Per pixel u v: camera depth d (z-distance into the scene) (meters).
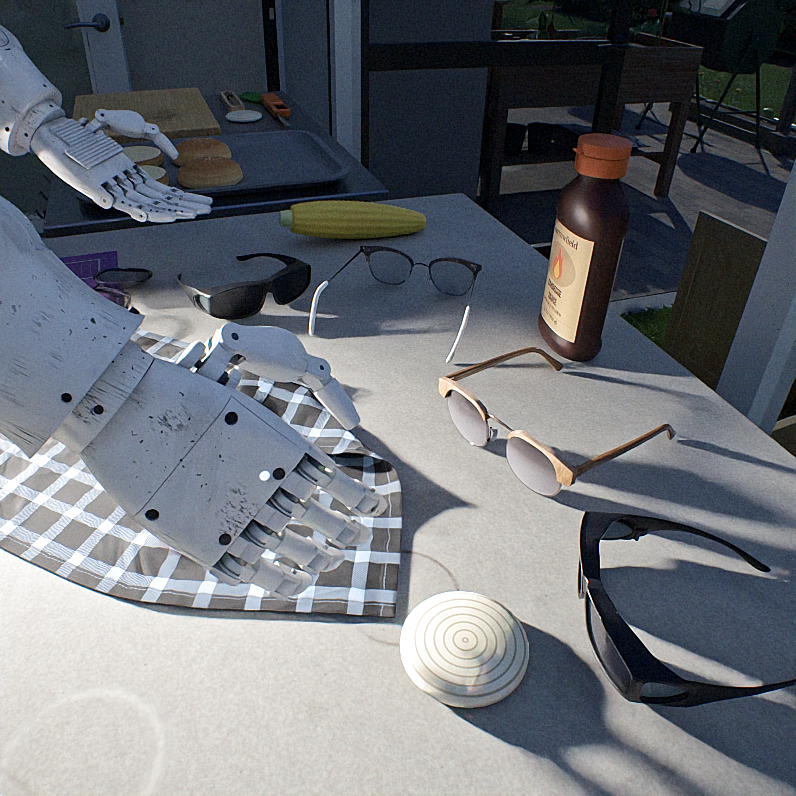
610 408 0.589
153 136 0.712
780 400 0.693
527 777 0.332
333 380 0.360
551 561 0.447
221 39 2.583
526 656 0.377
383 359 0.644
